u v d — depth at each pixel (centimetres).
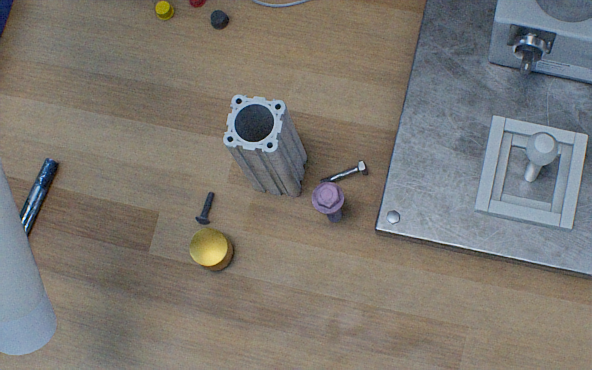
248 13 95.2
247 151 76.2
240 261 88.7
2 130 95.3
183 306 88.2
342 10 94.0
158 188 91.5
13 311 62.9
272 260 88.3
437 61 89.3
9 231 59.9
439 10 90.7
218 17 94.2
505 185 85.5
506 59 86.6
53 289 90.1
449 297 85.5
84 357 88.0
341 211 88.8
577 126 86.1
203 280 88.6
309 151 90.6
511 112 87.2
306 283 87.4
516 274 85.2
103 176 92.5
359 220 88.3
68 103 95.1
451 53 89.4
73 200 92.3
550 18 78.6
